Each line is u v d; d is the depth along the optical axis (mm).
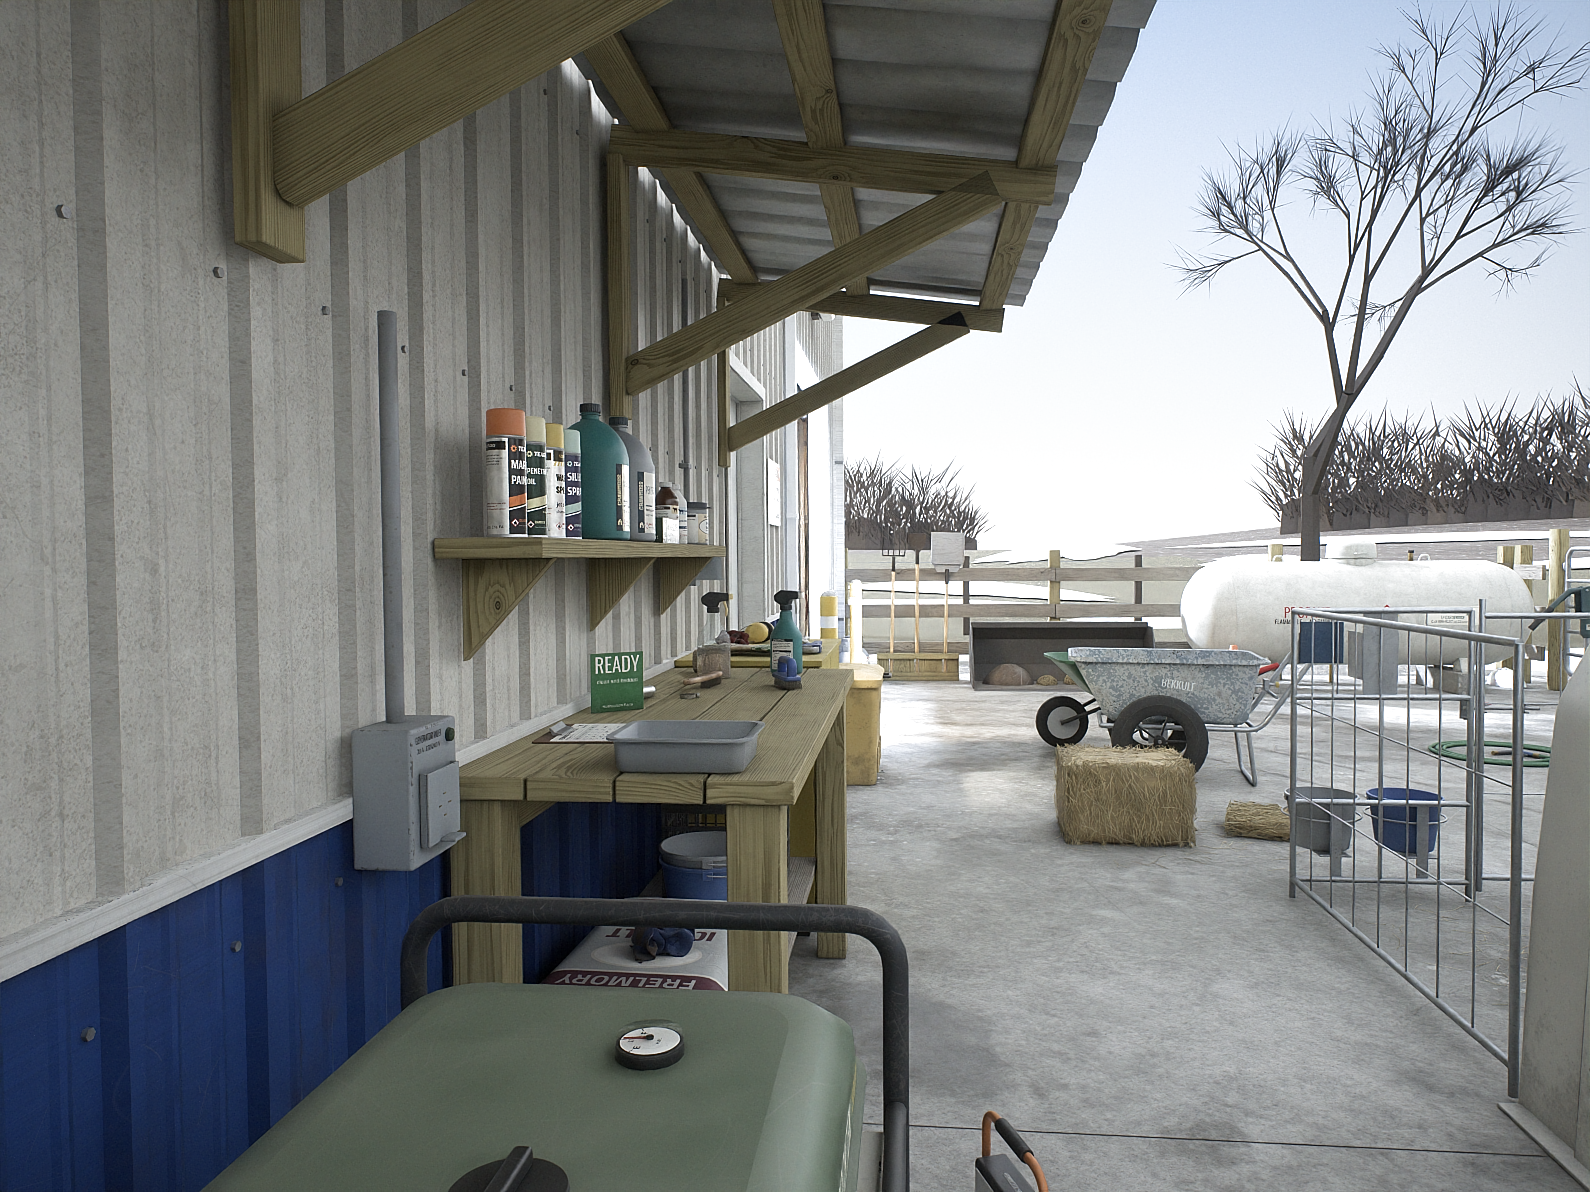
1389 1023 2829
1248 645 9456
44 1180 992
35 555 984
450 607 1868
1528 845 4525
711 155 2745
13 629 961
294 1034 1388
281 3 1271
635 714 2451
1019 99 2372
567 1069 900
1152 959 3288
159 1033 1144
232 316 1267
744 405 5588
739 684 3001
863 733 5788
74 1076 1028
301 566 1414
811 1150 796
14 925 961
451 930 1866
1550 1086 2290
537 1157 767
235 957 1272
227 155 1260
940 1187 2111
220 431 1250
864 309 4247
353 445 1510
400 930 1681
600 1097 853
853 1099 969
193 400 1203
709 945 2192
